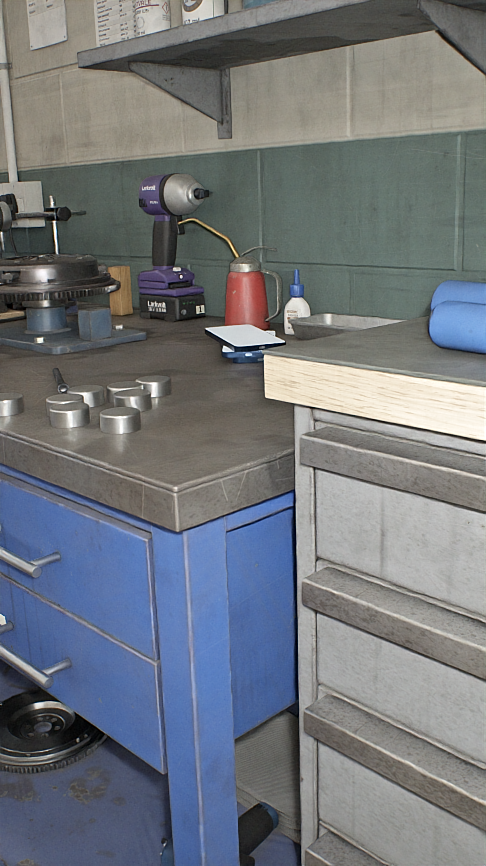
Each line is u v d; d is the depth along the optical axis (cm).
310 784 81.6
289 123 141.4
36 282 133.8
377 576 69.8
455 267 124.9
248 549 88.7
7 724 155.9
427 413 58.6
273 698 95.8
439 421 58.1
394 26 114.0
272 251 150.3
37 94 192.2
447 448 62.7
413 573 67.0
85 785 142.7
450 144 121.1
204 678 79.8
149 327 152.7
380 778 74.5
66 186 191.5
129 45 129.9
